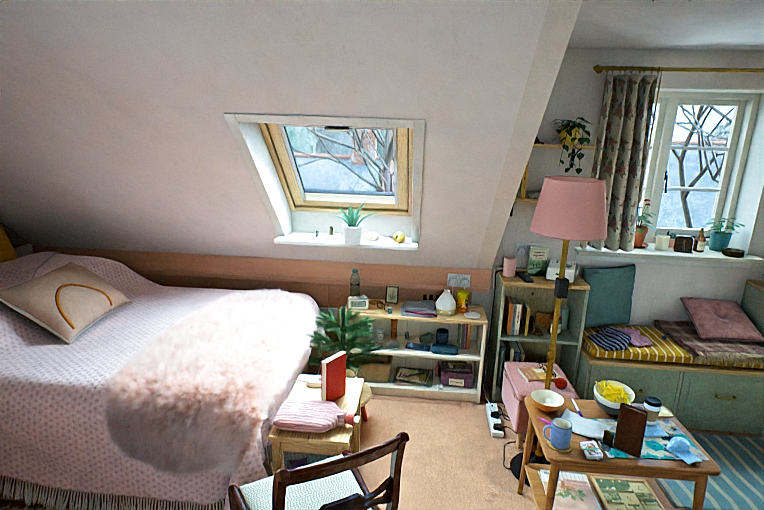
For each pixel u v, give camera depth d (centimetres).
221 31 180.7
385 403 318.2
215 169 255.1
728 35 247.9
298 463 230.9
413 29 173.4
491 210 267.9
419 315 308.6
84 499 222.3
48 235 336.6
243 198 277.0
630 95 288.6
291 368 239.3
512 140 218.6
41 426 206.1
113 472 210.9
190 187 271.6
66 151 252.1
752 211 316.0
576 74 299.9
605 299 315.6
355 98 204.0
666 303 331.1
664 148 327.1
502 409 316.0
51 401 204.9
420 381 326.4
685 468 187.5
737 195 330.8
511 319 313.8
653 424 213.1
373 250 318.6
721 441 290.2
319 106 209.7
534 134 214.3
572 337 316.0
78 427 206.0
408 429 292.0
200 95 209.8
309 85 199.9
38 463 214.3
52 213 309.5
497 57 180.9
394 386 325.7
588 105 303.8
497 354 314.6
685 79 295.9
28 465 214.4
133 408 196.6
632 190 299.4
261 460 203.0
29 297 240.8
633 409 189.4
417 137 220.3
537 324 334.1
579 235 211.2
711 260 311.3
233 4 170.7
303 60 189.1
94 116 227.0
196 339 244.3
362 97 203.2
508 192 252.4
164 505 212.0
